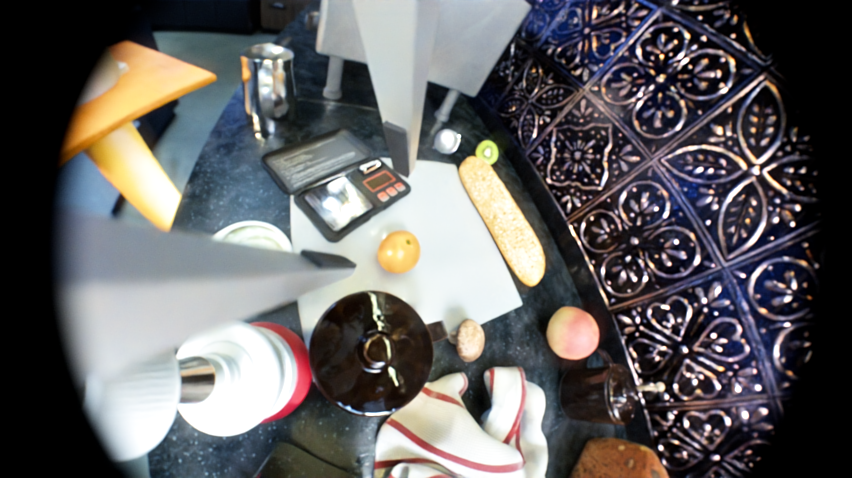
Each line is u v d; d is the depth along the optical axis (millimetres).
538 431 180
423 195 335
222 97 1208
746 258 158
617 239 332
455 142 387
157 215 304
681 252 236
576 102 362
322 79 388
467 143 491
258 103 218
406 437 151
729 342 170
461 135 500
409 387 123
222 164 208
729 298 176
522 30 432
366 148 323
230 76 1345
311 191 242
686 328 226
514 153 528
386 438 156
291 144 261
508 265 344
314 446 135
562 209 432
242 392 70
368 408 108
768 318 129
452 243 313
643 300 290
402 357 130
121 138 172
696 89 180
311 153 278
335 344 117
